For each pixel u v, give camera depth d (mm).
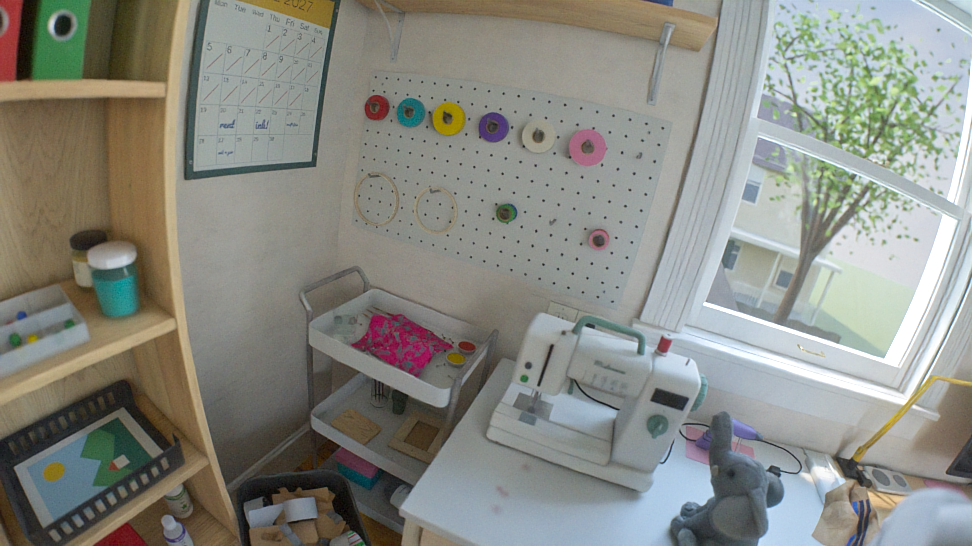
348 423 1096
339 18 954
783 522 578
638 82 837
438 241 1118
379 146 1119
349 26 1002
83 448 461
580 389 1010
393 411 1191
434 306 1202
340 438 1005
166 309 486
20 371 267
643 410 660
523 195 993
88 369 525
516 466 725
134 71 405
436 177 1073
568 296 1032
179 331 486
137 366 630
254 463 1115
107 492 381
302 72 902
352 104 1144
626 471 680
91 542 330
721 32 712
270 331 1083
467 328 1124
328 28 923
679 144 836
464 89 983
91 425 514
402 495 1114
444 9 929
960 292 566
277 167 929
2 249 343
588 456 697
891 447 709
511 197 1006
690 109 806
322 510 799
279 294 1085
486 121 946
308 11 837
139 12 379
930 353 637
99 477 429
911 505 151
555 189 958
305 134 992
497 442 782
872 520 483
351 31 1018
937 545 100
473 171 1028
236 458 1026
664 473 738
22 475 339
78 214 469
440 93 1010
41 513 308
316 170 1091
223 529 683
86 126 442
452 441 765
